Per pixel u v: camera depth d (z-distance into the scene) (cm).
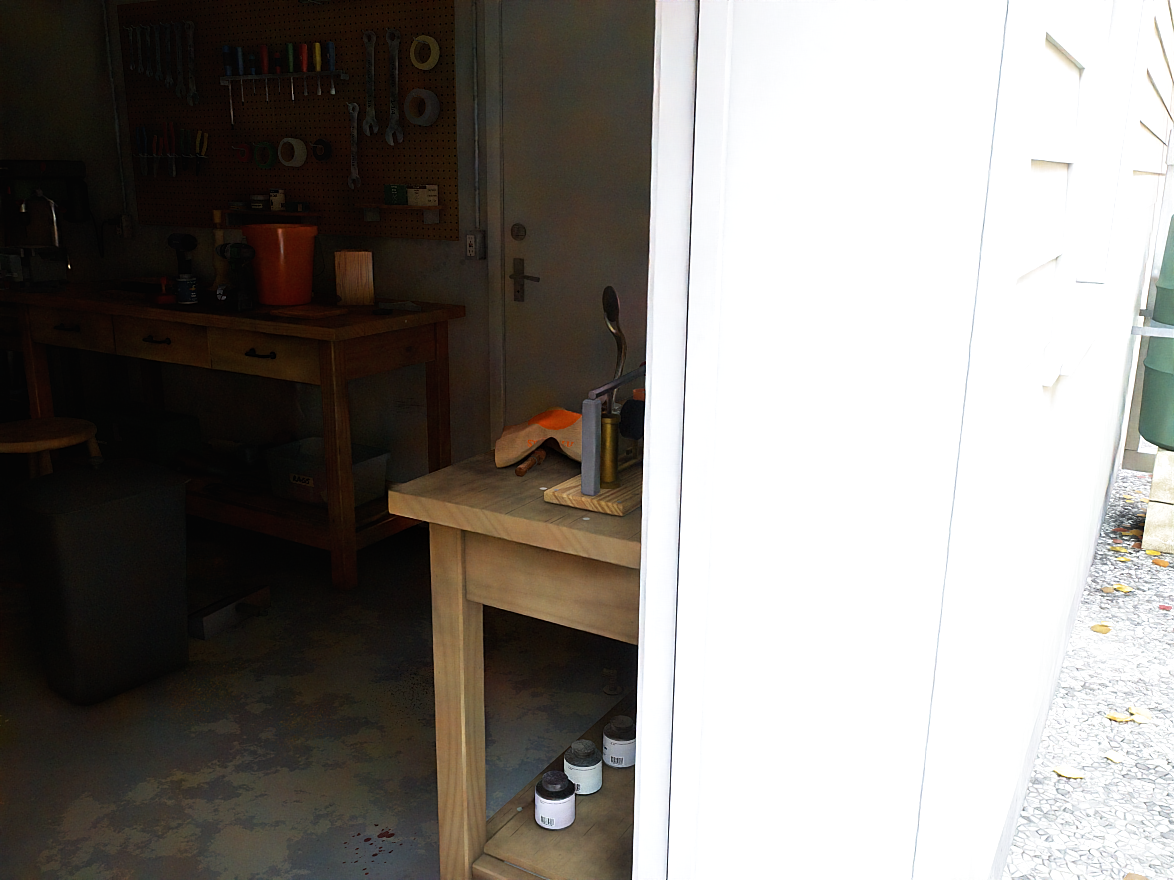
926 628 93.4
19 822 219.6
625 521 148.2
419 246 373.7
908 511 91.9
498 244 354.4
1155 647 306.5
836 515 95.5
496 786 234.0
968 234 84.2
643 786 114.2
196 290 367.6
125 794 229.7
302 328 318.7
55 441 289.8
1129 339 378.1
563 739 253.7
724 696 106.2
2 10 467.7
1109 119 210.0
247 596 318.5
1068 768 242.4
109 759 243.2
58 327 386.2
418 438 394.4
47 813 222.7
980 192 83.0
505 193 349.9
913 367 88.9
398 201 361.5
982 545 99.3
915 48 83.2
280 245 354.7
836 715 100.0
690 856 111.5
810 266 91.6
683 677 106.8
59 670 268.1
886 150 86.1
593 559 151.9
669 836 112.4
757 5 89.0
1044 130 103.5
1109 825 222.2
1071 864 209.5
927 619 93.2
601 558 143.5
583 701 271.9
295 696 273.1
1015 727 178.3
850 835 102.1
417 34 351.0
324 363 322.7
